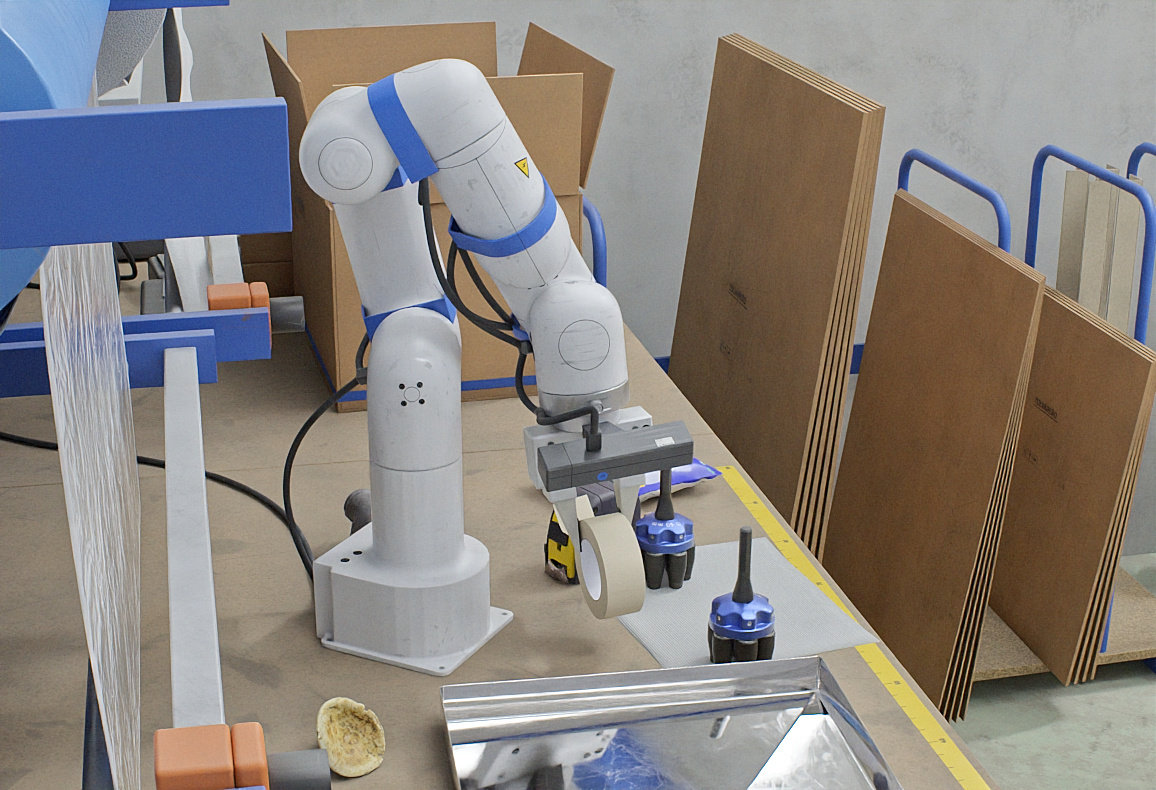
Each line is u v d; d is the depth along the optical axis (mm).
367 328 1572
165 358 1349
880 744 1418
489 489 1906
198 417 1231
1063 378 3229
